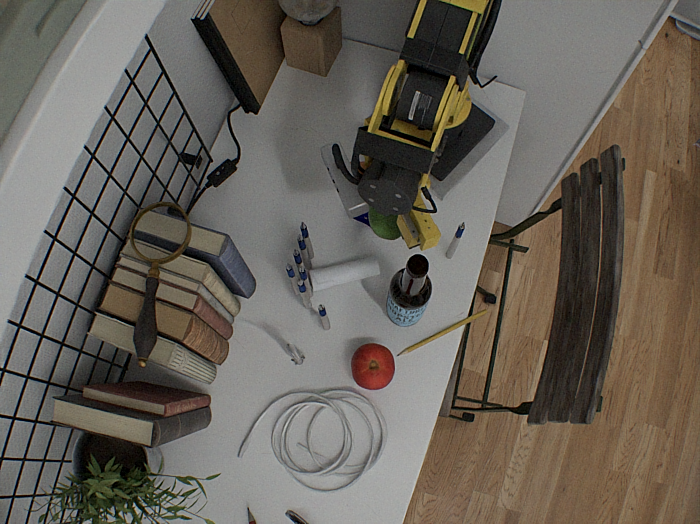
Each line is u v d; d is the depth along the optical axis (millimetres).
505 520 1438
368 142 602
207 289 736
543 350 1559
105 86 149
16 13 106
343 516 819
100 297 729
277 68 1008
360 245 928
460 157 938
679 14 1813
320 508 822
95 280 748
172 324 693
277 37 974
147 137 770
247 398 864
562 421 785
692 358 1549
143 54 680
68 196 626
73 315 672
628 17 753
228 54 848
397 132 640
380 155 605
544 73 950
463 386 1534
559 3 784
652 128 1749
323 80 1009
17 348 601
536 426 1504
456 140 941
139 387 779
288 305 902
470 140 946
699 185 1697
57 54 129
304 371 876
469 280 914
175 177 902
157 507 817
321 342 887
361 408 861
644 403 1517
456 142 945
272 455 842
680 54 1839
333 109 993
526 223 1117
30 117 124
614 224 809
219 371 875
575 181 941
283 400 864
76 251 642
